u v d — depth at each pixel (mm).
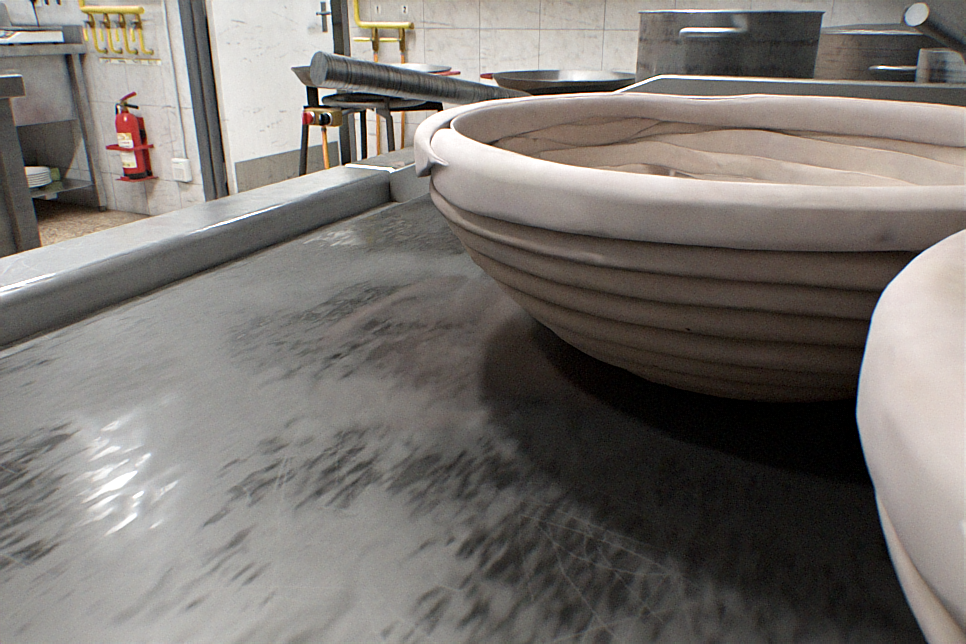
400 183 630
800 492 207
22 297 364
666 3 2598
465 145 225
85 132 3979
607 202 184
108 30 3691
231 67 3766
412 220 483
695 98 384
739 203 171
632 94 380
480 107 324
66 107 3894
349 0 3126
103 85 3911
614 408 251
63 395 259
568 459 222
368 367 280
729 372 218
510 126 343
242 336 307
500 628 161
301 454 224
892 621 163
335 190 575
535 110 353
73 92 4026
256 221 500
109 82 3885
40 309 372
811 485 210
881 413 89
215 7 3617
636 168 384
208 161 3800
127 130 3774
